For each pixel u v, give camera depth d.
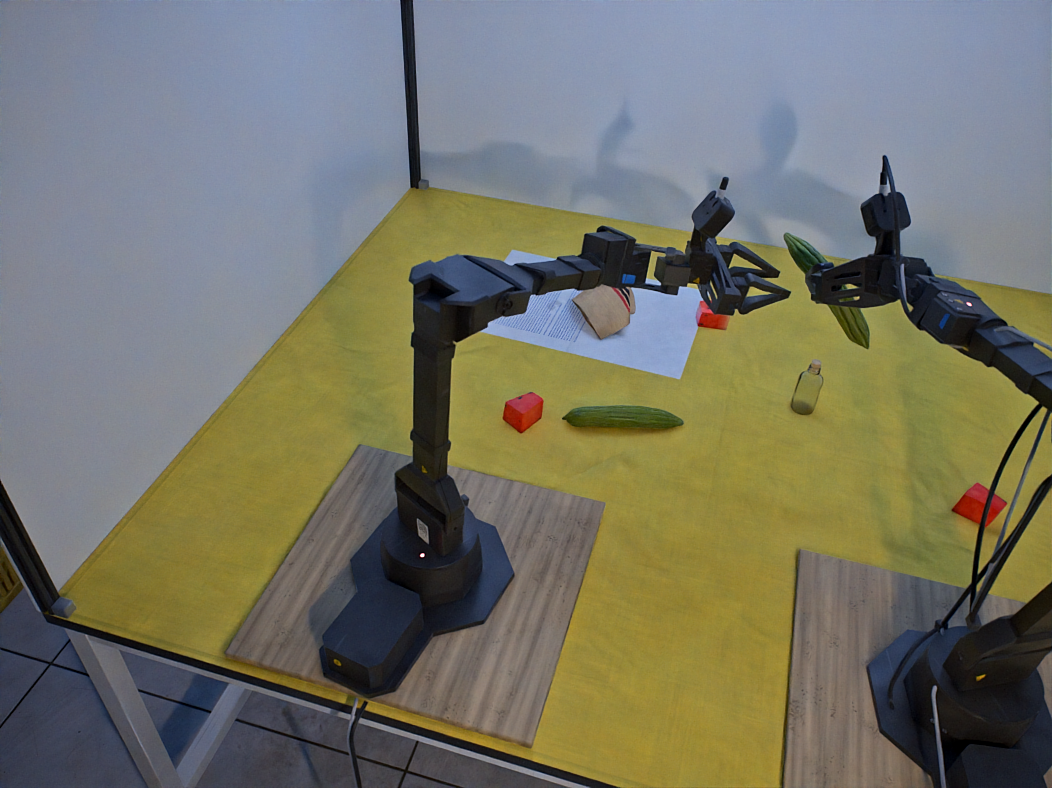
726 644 1.111
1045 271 1.746
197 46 1.174
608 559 1.210
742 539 1.246
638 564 1.205
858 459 1.380
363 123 1.717
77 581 1.152
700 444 1.394
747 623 1.137
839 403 1.484
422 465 1.037
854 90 1.637
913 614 1.142
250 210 1.389
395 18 1.756
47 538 1.097
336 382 1.482
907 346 1.617
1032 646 0.914
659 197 1.887
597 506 1.269
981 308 0.938
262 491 1.286
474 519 1.134
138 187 1.121
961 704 0.954
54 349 1.039
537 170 1.930
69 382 1.075
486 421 1.419
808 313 1.689
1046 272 1.747
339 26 1.540
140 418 1.229
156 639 1.089
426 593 1.095
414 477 1.051
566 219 1.940
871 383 1.529
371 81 1.712
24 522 1.052
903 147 1.676
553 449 1.374
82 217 1.037
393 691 1.031
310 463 1.333
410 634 1.056
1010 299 1.751
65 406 1.078
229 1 1.221
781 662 1.094
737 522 1.270
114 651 1.211
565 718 1.026
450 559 1.083
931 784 0.968
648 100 1.761
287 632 1.089
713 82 1.702
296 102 1.454
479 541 1.129
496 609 1.126
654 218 1.921
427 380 0.955
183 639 1.091
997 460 1.390
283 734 1.805
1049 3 1.463
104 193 1.064
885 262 1.046
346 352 1.546
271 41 1.344
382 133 1.814
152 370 1.232
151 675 1.896
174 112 1.158
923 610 1.147
